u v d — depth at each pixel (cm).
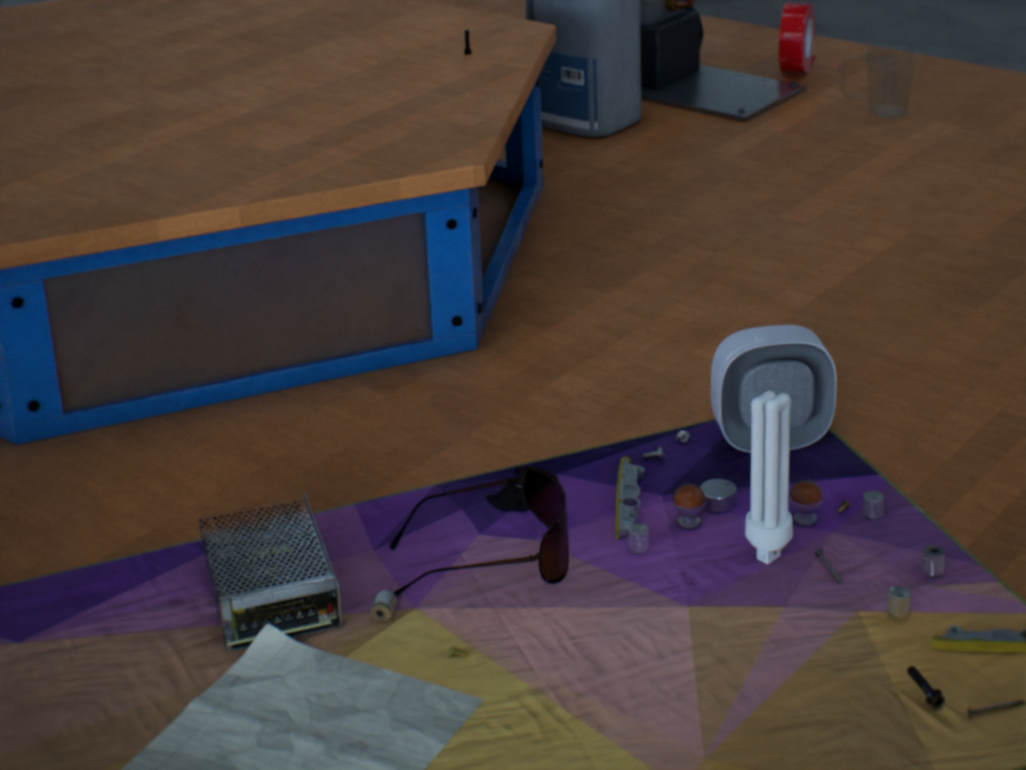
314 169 187.9
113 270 178.9
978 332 198.3
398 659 145.4
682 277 214.2
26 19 245.7
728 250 221.4
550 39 232.2
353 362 192.2
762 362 171.8
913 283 210.8
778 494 154.8
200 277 182.8
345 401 187.2
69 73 221.9
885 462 172.6
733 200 236.8
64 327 178.9
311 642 147.9
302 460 176.0
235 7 248.6
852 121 264.7
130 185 185.0
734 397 174.0
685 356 194.8
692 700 139.5
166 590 155.5
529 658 145.1
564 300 209.1
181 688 142.7
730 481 170.0
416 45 229.1
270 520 161.3
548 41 230.5
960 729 135.4
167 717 139.3
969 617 148.7
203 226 178.1
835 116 267.0
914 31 612.0
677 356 194.8
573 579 155.4
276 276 186.0
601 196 239.4
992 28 612.8
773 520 154.4
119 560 160.1
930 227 226.5
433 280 192.7
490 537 162.0
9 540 163.9
